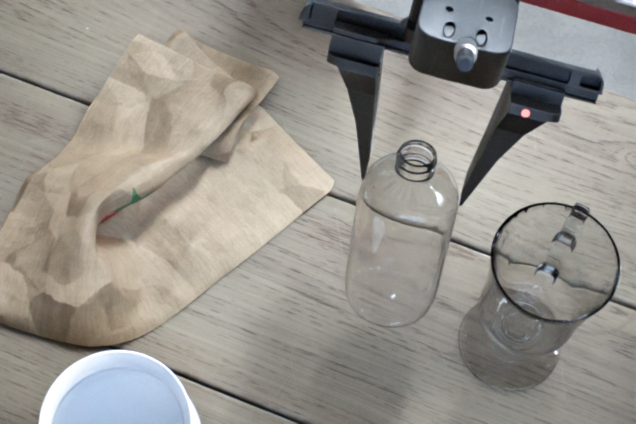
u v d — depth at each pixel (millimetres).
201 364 855
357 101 721
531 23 2056
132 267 872
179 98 898
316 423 841
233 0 977
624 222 913
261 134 926
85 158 893
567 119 946
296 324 870
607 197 920
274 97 943
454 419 846
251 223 897
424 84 953
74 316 840
